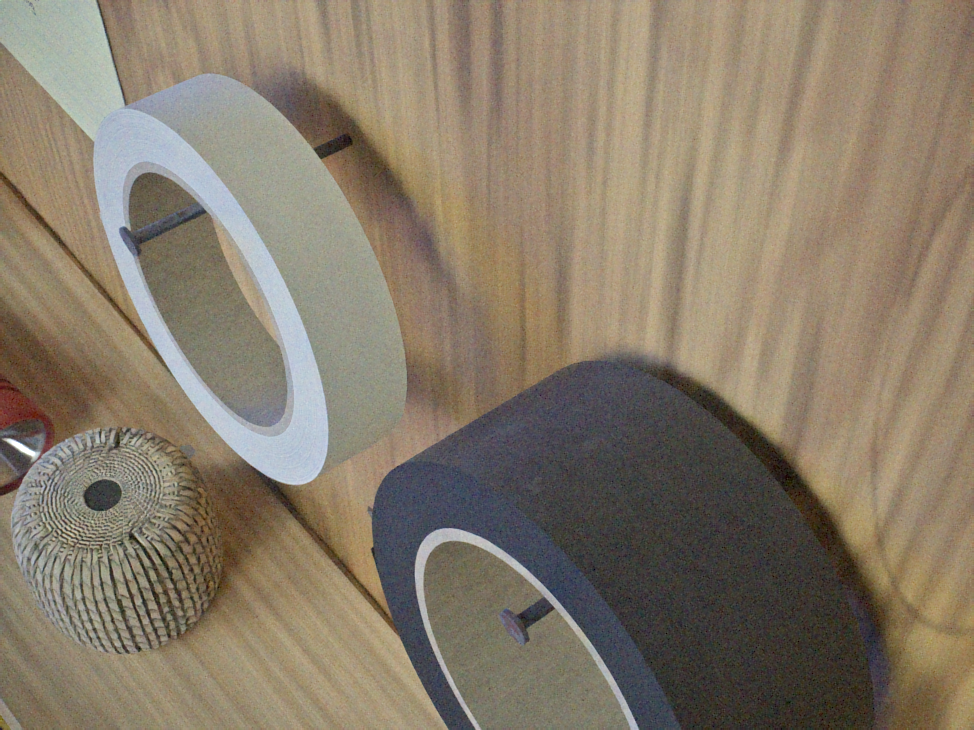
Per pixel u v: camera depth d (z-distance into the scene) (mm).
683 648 341
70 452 672
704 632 344
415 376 531
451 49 392
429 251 467
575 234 393
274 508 742
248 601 716
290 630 709
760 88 305
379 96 438
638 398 376
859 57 279
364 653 704
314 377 438
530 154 389
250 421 489
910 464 333
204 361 506
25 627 705
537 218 404
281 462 483
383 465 608
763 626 351
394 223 477
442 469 369
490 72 383
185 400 773
